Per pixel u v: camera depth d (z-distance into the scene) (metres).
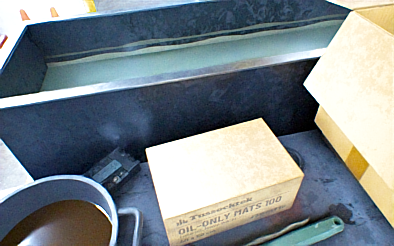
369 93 0.429
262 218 0.554
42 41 0.855
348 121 0.460
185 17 0.896
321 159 0.654
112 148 0.690
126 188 0.623
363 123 0.434
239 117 0.708
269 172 0.492
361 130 0.436
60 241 0.528
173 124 0.676
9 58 0.677
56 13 3.061
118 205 0.593
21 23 0.819
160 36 0.923
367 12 0.485
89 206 0.579
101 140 0.663
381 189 0.479
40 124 0.595
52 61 0.905
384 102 0.405
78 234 0.536
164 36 0.926
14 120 0.575
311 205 0.569
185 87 0.607
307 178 0.617
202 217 0.472
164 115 0.650
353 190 0.590
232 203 0.472
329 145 0.672
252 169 0.498
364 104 0.435
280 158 0.513
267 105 0.699
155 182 0.489
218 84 0.620
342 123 0.471
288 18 0.975
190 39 0.953
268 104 0.697
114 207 0.502
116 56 0.939
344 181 0.607
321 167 0.637
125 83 0.562
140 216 0.485
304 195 0.587
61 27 0.838
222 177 0.489
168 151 0.540
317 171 0.630
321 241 0.515
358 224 0.535
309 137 0.707
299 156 0.654
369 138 0.422
